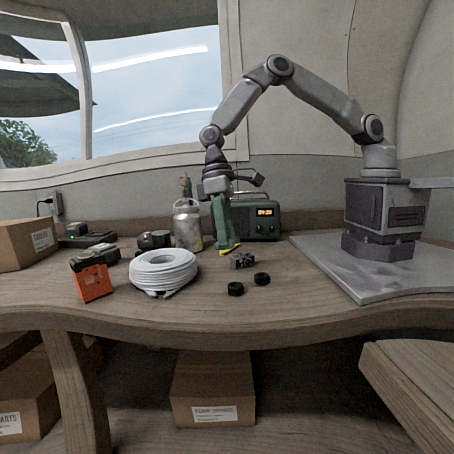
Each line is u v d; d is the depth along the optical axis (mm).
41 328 326
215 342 301
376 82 742
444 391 171
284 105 799
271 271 500
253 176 411
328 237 683
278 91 786
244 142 836
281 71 370
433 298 292
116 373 816
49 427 645
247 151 843
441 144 610
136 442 579
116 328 309
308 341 294
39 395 605
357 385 701
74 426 478
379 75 735
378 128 409
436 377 180
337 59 732
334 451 545
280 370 844
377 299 300
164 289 404
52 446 614
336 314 299
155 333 304
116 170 883
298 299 363
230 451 544
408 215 398
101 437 505
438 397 166
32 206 953
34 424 620
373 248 437
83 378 445
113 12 777
